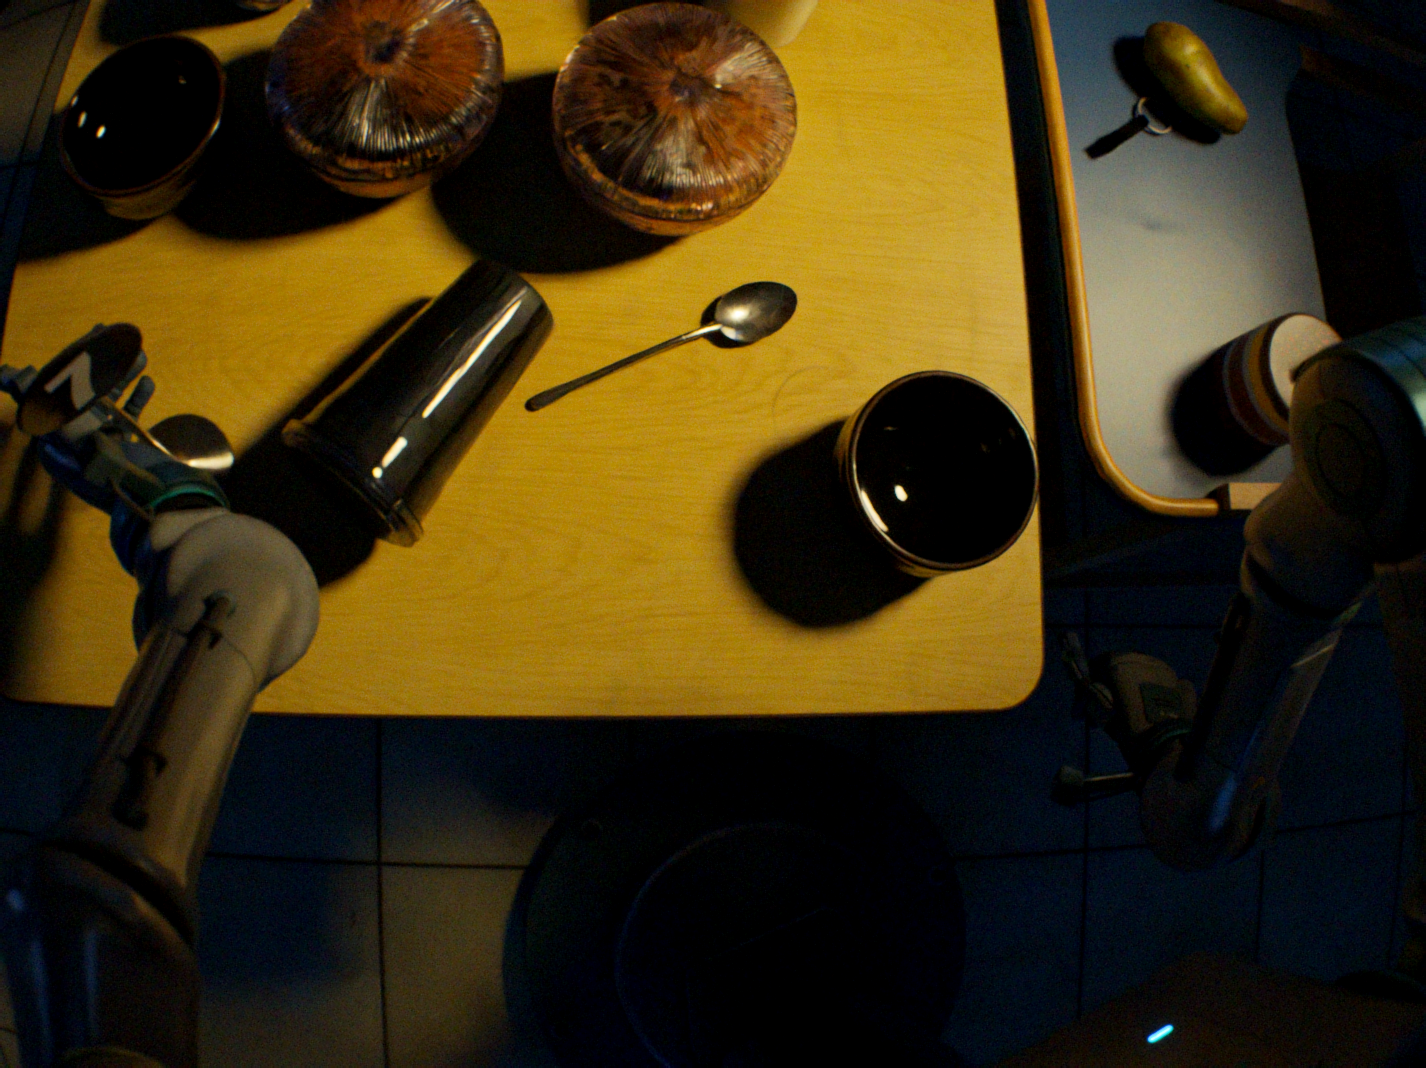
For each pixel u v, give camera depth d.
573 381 0.754
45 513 0.687
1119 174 0.843
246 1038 1.335
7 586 0.676
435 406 0.663
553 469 0.754
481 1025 1.397
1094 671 0.915
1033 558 0.808
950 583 0.794
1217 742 0.658
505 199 0.769
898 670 0.780
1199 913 1.593
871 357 0.803
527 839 1.437
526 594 0.741
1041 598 0.806
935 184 0.829
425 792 1.421
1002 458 0.769
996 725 1.567
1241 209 0.862
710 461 0.773
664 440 0.769
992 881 1.541
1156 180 0.849
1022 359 0.824
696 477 0.770
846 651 0.775
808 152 0.813
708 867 1.333
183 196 0.690
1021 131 1.688
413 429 0.655
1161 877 1.588
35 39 1.418
